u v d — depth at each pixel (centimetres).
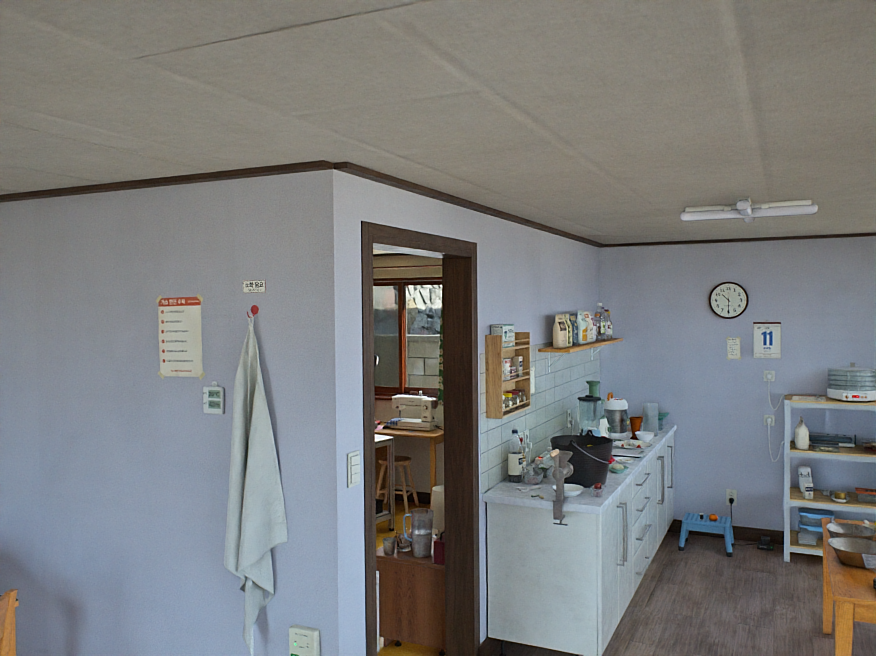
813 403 505.8
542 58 146.2
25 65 147.7
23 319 316.9
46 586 315.0
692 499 578.5
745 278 558.5
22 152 229.5
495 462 389.6
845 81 163.2
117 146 222.2
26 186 292.9
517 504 363.4
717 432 569.6
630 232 501.7
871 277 524.1
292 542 261.1
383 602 391.9
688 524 540.5
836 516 537.1
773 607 438.9
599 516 352.9
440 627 378.2
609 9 122.2
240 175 260.2
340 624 255.0
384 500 674.9
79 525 305.7
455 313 362.7
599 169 266.8
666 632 406.7
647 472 471.3
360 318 266.4
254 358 263.3
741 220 434.9
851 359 530.6
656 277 585.6
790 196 338.6
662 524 527.3
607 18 126.1
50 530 313.1
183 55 142.4
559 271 498.9
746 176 284.2
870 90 170.3
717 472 570.3
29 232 313.9
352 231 261.4
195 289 276.6
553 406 486.1
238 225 267.5
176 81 159.0
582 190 315.5
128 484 293.5
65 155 234.5
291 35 132.4
